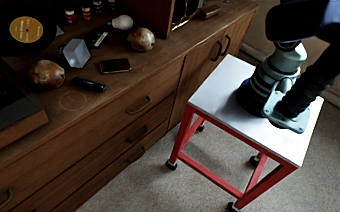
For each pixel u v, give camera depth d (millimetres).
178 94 1176
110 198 1270
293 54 732
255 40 2088
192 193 1340
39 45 811
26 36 765
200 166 1221
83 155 853
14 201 725
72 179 907
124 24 919
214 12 1084
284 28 288
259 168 1258
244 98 895
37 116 603
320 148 1644
